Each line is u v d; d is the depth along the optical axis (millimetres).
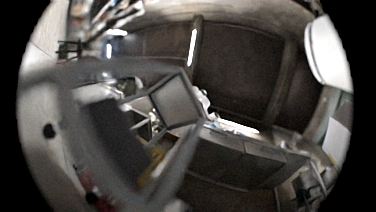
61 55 468
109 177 87
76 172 206
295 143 1368
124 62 187
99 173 77
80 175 224
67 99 68
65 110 63
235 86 2638
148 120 863
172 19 2451
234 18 1693
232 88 2701
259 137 1657
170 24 2721
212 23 2196
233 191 659
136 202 95
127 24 2605
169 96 624
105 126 154
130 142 192
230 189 686
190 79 2826
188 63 2670
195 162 690
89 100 135
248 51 2093
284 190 449
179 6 1666
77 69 86
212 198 606
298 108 1725
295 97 1721
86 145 79
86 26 986
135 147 197
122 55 4355
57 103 52
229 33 2126
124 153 167
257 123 2344
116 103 194
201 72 2958
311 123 1384
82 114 94
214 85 2924
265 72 2062
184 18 2322
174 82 571
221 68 2640
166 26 2808
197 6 1581
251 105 2582
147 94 663
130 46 3875
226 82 2723
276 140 1549
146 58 3698
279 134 1816
